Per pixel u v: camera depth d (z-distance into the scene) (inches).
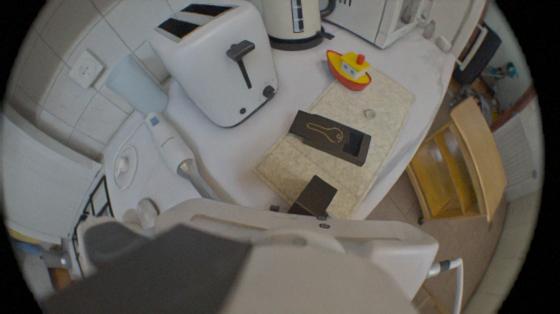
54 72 4.46
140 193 12.52
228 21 6.30
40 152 5.52
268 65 10.06
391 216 38.48
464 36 8.10
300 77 13.59
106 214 14.64
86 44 6.26
